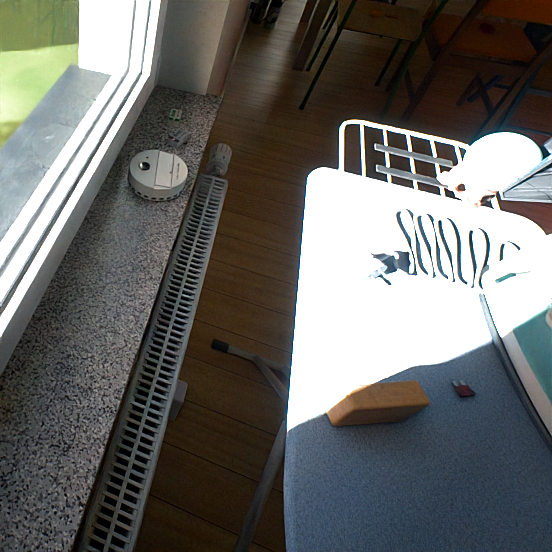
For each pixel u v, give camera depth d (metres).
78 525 0.503
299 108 2.506
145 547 1.160
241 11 1.764
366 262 0.667
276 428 1.363
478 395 0.569
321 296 0.664
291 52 2.943
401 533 0.470
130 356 0.638
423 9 3.424
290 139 2.321
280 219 1.942
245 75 2.741
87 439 0.563
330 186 0.824
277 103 2.541
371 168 2.176
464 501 0.490
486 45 2.065
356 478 0.504
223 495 1.242
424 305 0.657
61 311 0.685
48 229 0.647
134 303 0.697
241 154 2.234
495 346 0.612
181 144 0.963
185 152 0.945
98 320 0.676
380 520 0.477
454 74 2.783
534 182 0.498
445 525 0.475
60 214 0.668
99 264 0.746
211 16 0.961
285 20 3.263
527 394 0.563
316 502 0.487
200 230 0.905
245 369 1.486
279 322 1.606
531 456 0.522
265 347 1.540
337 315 0.643
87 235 0.788
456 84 2.704
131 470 0.612
